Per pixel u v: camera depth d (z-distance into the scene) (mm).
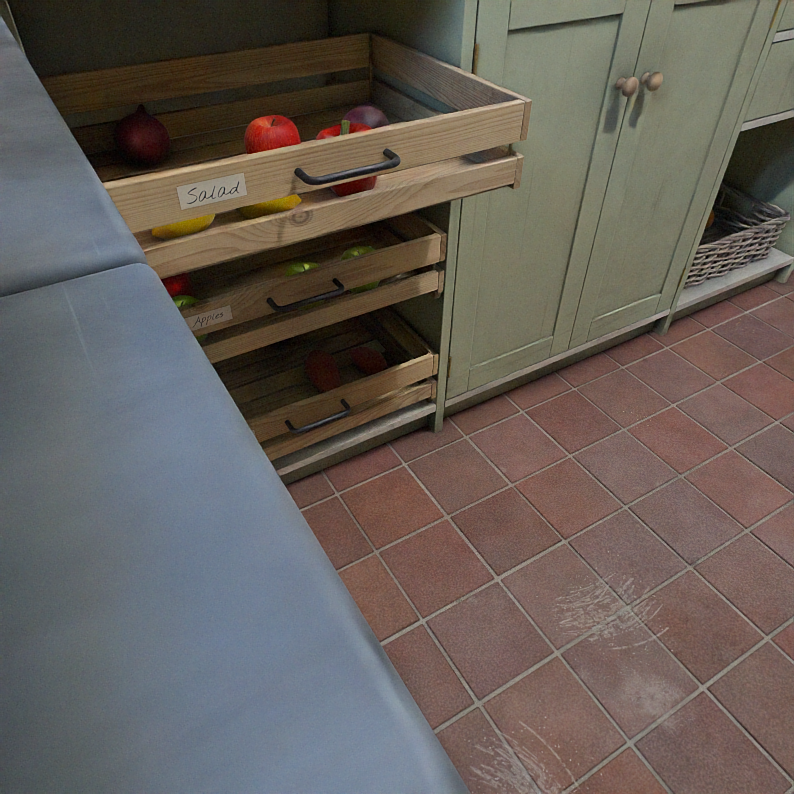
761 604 1086
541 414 1432
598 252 1309
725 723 942
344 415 1144
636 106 1121
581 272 1319
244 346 986
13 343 141
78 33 991
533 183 1109
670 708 958
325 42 1010
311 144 679
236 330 1043
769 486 1279
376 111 891
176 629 91
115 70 885
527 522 1210
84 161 218
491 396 1466
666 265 1482
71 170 210
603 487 1279
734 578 1123
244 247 707
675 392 1489
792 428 1403
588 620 1062
